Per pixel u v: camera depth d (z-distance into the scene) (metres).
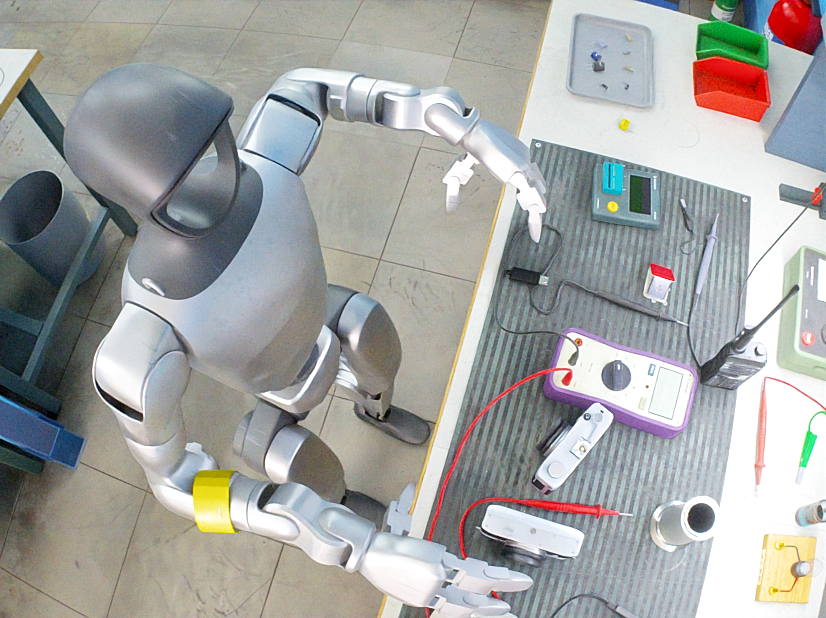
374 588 1.503
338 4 2.283
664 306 0.869
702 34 1.073
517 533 0.695
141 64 0.442
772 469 0.772
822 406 0.795
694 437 0.796
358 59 2.158
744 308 0.860
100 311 1.835
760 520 0.747
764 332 0.847
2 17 2.500
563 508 0.762
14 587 1.512
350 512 0.671
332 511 0.659
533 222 0.822
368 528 0.653
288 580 1.518
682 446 0.793
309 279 0.702
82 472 1.644
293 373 0.814
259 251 0.610
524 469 0.796
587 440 0.735
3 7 2.536
